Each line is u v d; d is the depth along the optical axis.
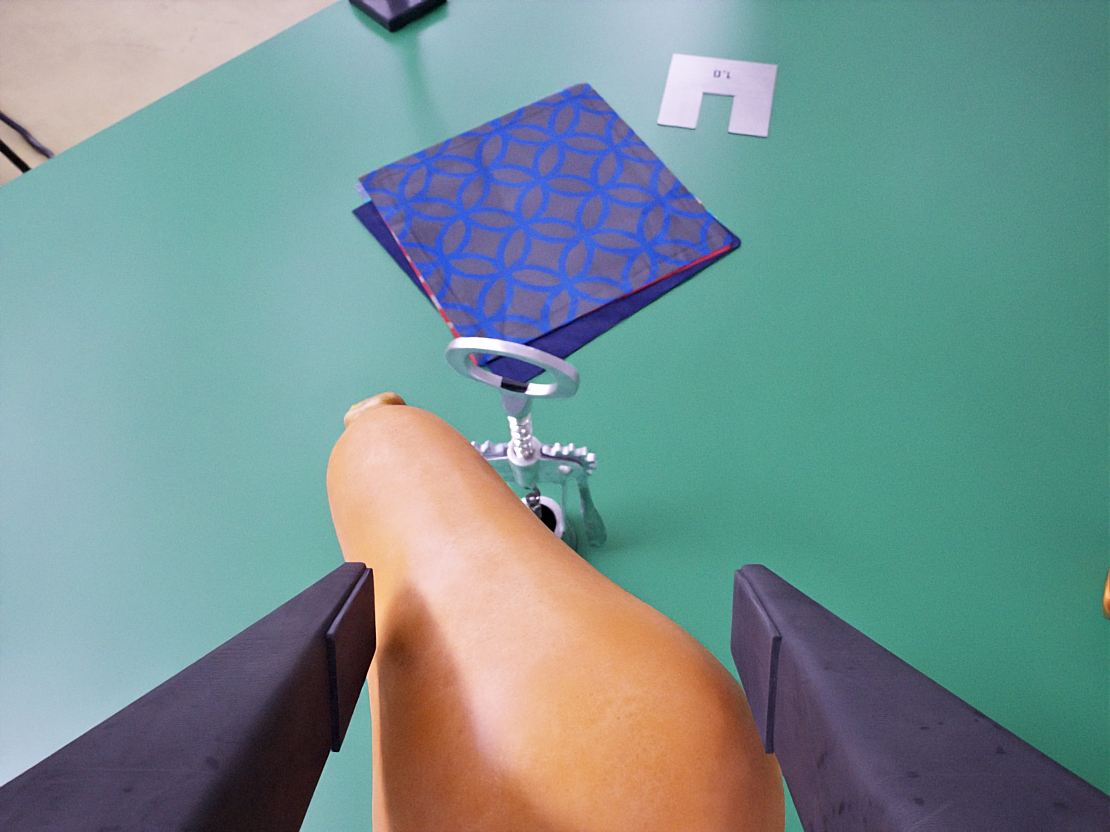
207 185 0.667
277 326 0.597
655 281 0.601
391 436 0.180
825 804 0.103
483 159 0.663
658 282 0.601
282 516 0.526
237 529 0.523
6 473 0.547
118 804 0.083
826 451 0.535
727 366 0.568
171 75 1.870
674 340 0.580
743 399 0.555
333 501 0.183
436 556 0.159
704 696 0.138
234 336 0.594
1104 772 0.439
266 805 0.098
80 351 0.593
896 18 0.736
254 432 0.556
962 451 0.531
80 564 0.515
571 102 0.691
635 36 0.736
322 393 0.569
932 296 0.590
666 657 0.141
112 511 0.532
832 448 0.536
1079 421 0.539
